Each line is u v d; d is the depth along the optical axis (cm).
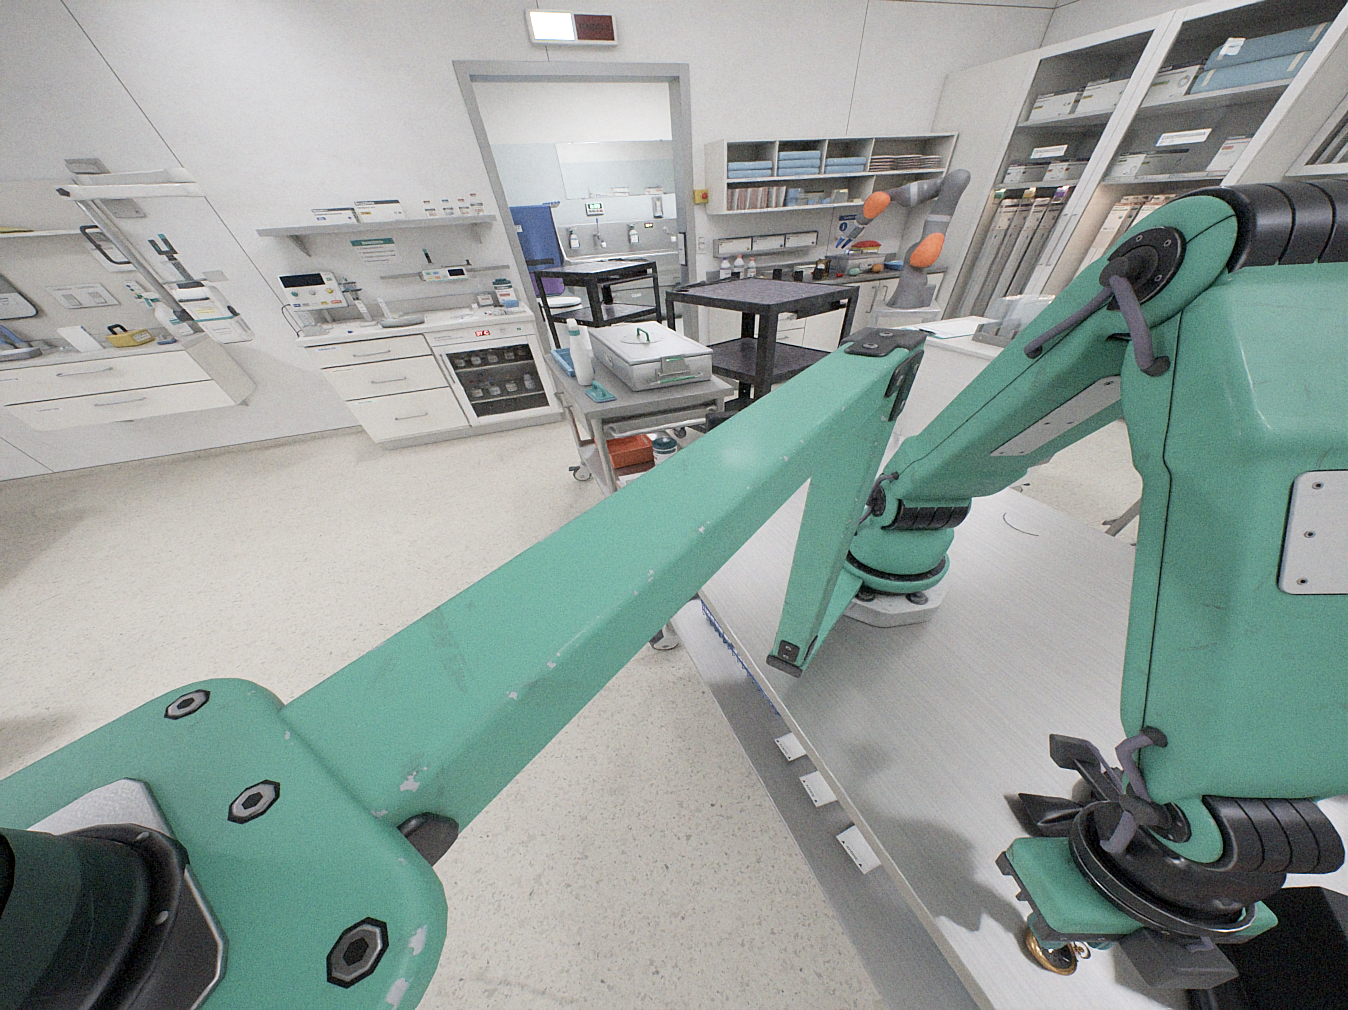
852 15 249.4
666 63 238.7
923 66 277.1
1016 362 29.1
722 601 66.1
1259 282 18.3
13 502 263.7
